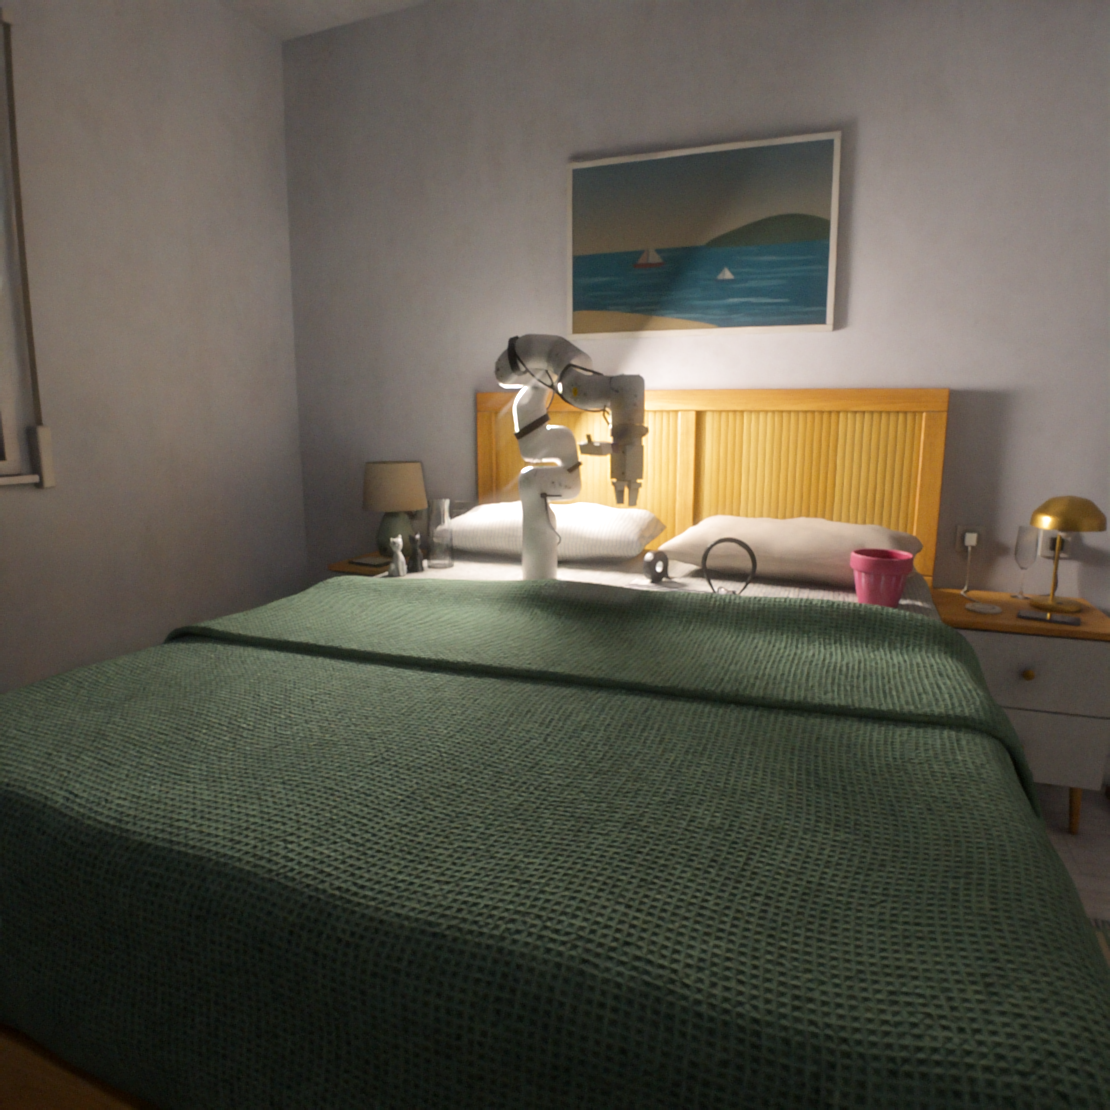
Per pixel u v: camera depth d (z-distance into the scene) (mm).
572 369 1592
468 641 1405
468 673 1255
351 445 3026
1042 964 555
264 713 1079
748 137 2262
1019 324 2080
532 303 2626
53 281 2074
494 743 983
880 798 830
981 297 2105
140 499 2414
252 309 2813
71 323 2138
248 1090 675
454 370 2789
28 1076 884
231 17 2575
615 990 551
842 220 2207
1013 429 2135
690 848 738
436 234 2717
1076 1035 480
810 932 611
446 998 577
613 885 677
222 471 2738
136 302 2339
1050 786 2195
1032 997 520
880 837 751
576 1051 535
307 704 1115
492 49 2511
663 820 791
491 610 1625
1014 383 2113
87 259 2166
